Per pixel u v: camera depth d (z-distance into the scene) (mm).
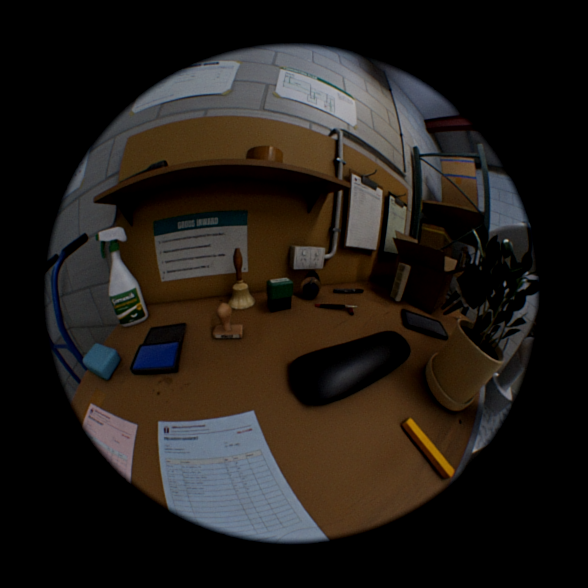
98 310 232
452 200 416
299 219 430
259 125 234
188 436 86
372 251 616
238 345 256
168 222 279
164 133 124
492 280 64
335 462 81
